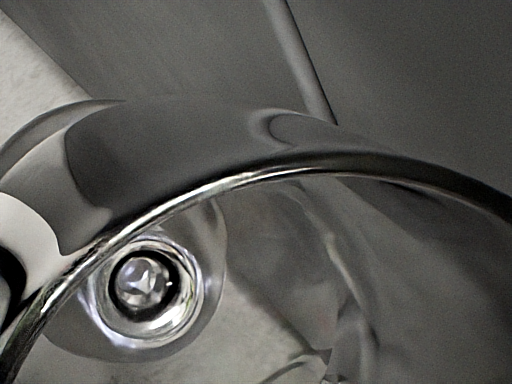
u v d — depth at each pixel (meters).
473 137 0.215
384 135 0.252
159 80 0.394
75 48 0.483
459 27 0.193
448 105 0.215
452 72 0.205
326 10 0.236
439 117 0.222
